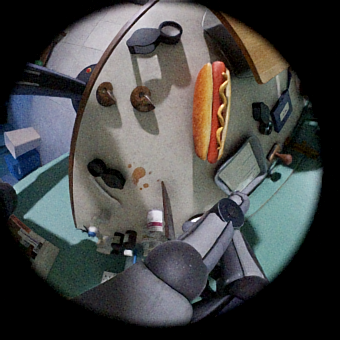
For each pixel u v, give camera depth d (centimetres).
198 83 9.5
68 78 33.5
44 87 22.0
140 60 9.7
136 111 13.7
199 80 9.1
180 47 8.6
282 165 15.8
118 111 13.5
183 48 8.6
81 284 16.5
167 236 9.7
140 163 18.2
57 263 17.5
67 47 39.8
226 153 17.5
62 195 45.4
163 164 18.4
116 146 16.4
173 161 18.1
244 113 13.3
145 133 15.5
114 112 13.6
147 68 10.5
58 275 13.6
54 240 24.4
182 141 16.3
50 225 28.1
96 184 20.0
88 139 15.4
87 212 27.2
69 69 56.2
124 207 24.7
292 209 9.6
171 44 8.2
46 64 42.2
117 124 14.5
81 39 39.1
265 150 17.1
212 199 24.3
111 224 30.5
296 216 7.9
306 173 8.5
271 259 7.8
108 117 13.9
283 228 9.6
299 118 10.9
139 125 14.8
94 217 28.6
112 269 30.7
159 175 19.6
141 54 9.2
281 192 14.2
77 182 20.4
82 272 21.5
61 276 14.1
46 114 76.7
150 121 14.6
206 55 9.0
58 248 21.4
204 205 25.4
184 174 19.6
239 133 15.3
